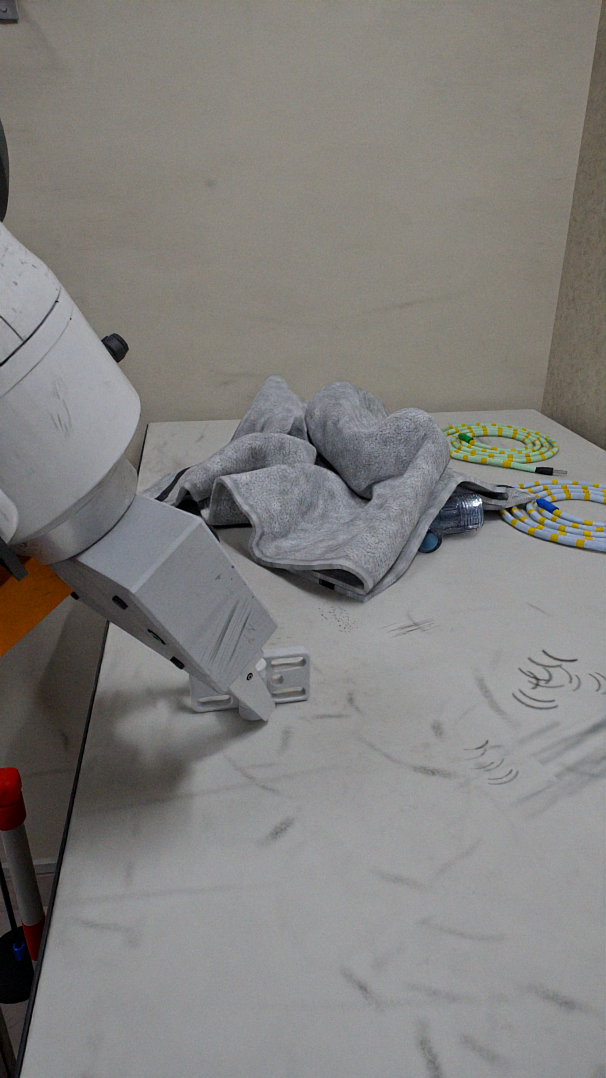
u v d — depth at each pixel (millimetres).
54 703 996
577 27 739
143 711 351
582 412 815
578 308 811
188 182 747
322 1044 211
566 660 392
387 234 798
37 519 213
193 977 229
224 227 771
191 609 238
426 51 729
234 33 699
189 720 345
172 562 228
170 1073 204
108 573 231
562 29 738
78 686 989
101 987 226
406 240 803
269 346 831
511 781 309
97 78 698
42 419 202
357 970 232
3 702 983
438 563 499
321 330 832
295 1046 211
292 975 230
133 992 225
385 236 798
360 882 262
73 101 703
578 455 721
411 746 329
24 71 687
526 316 860
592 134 763
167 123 722
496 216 806
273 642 407
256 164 750
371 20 710
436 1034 214
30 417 199
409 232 800
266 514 508
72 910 251
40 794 1059
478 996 224
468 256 821
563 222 820
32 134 710
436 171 778
